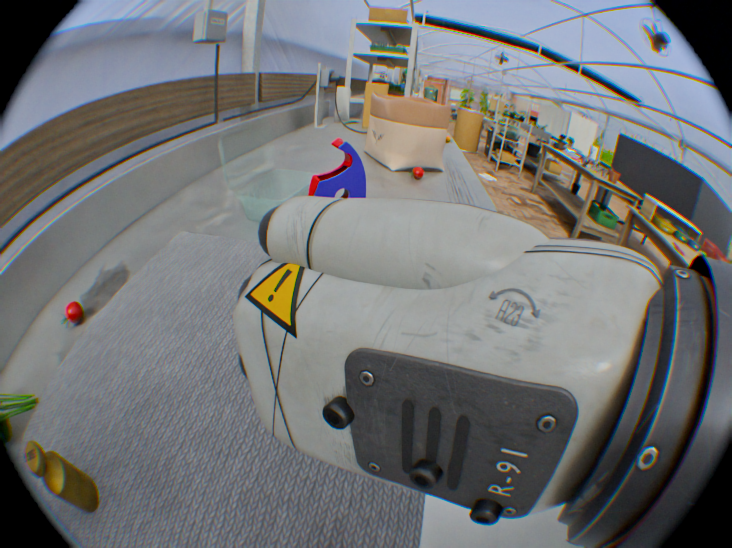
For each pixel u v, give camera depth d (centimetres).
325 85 107.5
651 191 198.8
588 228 255.2
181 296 29.2
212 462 16.2
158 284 30.3
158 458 15.1
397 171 71.6
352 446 5.9
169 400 19.3
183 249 36.5
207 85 57.3
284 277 6.5
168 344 23.8
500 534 13.4
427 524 14.6
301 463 17.5
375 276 5.6
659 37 68.4
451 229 5.0
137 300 27.6
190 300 28.9
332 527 14.0
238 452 17.3
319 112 117.1
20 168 15.2
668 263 288.7
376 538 13.5
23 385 13.1
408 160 69.6
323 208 6.3
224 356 24.0
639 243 321.5
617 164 262.0
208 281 31.8
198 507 13.1
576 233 260.4
